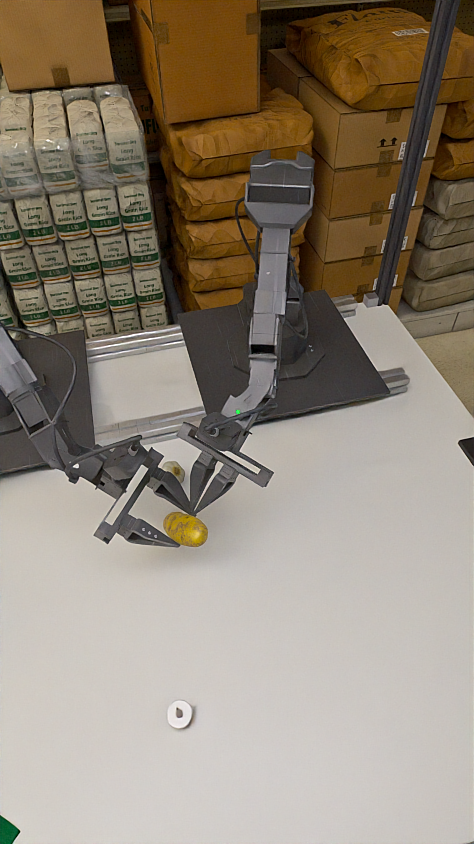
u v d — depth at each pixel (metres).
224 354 1.160
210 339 1.196
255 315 0.735
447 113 1.753
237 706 0.732
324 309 1.266
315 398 1.066
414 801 0.657
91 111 1.532
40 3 1.483
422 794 0.661
